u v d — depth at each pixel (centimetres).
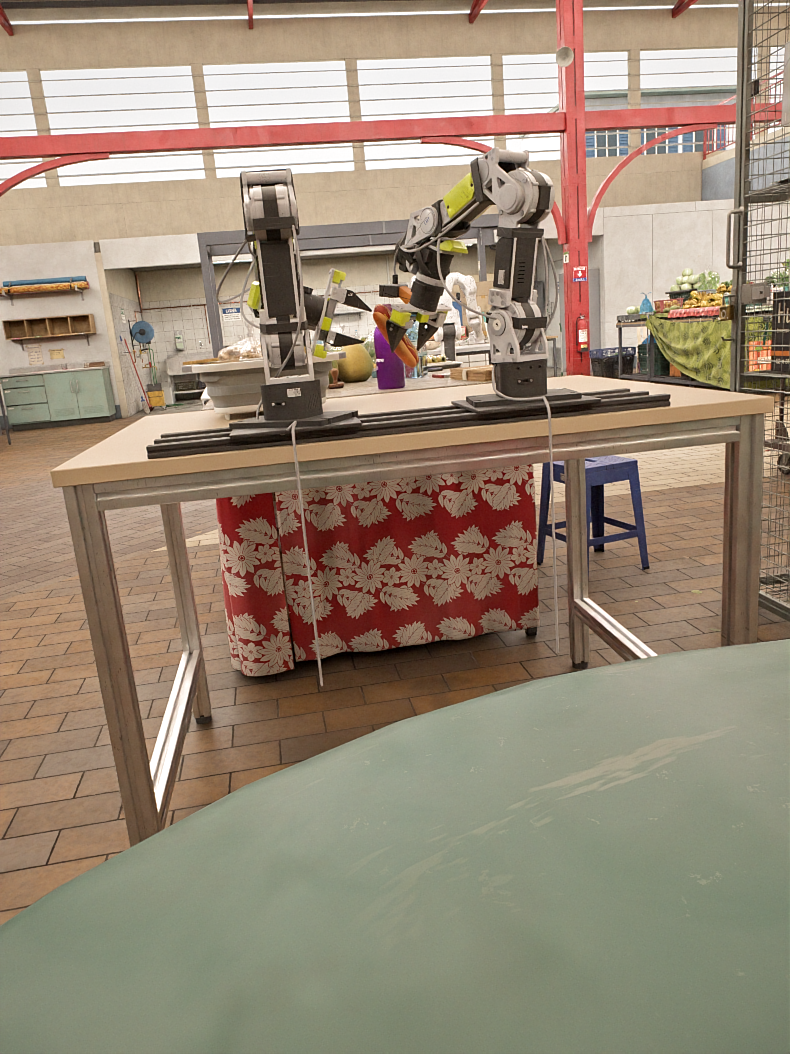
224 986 8.1
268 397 125.7
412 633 245.9
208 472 120.5
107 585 122.2
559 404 124.9
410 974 7.9
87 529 120.8
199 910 9.5
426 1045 7.0
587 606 218.2
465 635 248.6
